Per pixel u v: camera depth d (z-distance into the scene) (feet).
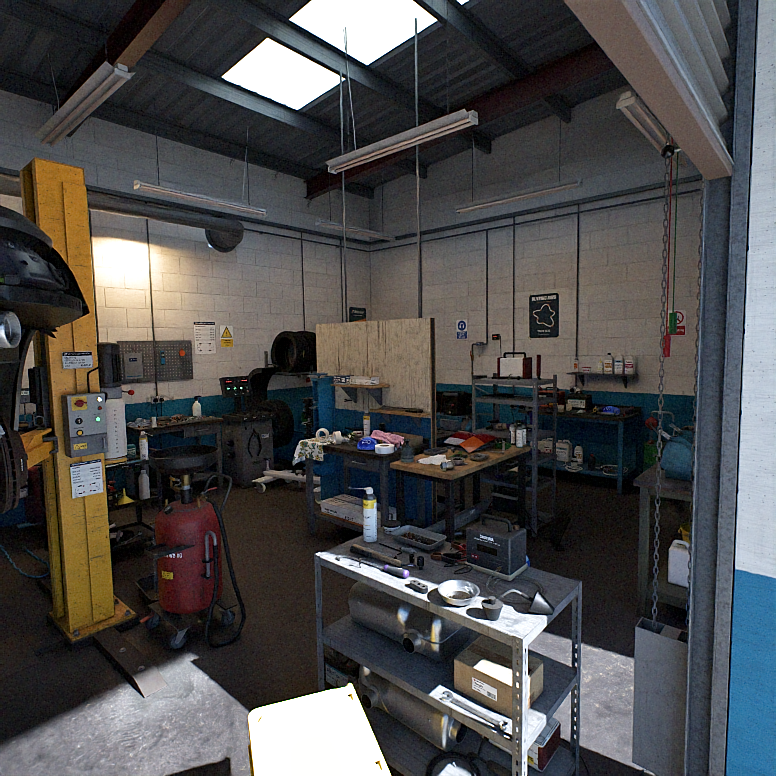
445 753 6.561
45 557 14.088
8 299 3.098
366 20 14.741
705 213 4.650
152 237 19.790
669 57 2.716
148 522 16.758
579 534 15.045
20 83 16.085
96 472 10.070
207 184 21.424
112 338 18.843
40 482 13.257
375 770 4.523
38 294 3.291
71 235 9.569
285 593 11.796
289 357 24.568
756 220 4.380
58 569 10.432
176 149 20.360
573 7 2.160
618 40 2.405
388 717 7.257
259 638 10.002
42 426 9.726
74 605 9.923
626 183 19.721
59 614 10.481
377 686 7.298
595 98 20.249
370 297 29.282
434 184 25.733
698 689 5.121
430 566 6.851
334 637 7.248
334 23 14.768
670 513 16.705
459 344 25.451
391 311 28.309
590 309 21.001
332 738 4.849
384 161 21.639
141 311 19.595
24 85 16.166
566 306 21.666
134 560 13.781
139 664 8.991
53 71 16.013
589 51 15.945
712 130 3.685
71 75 16.287
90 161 18.040
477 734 6.913
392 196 27.636
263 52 15.846
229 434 20.945
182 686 8.629
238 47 15.557
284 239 24.543
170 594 9.825
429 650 6.549
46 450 8.953
